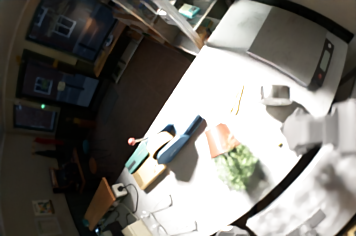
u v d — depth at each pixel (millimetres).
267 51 441
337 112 114
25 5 997
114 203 762
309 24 324
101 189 766
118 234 634
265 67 478
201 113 620
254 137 463
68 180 1854
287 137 184
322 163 274
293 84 398
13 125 1783
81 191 2041
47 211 1259
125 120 2454
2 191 763
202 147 584
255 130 466
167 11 494
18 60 1388
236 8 592
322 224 168
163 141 547
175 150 600
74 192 2011
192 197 553
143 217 633
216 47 633
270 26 437
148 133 792
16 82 1519
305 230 189
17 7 796
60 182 1779
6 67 1233
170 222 580
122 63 2776
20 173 1357
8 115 1572
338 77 267
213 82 612
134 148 2174
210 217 476
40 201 1304
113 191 734
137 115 2272
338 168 217
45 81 1930
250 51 484
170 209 601
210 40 660
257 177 418
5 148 1371
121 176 879
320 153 297
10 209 679
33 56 1596
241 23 567
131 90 2512
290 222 274
